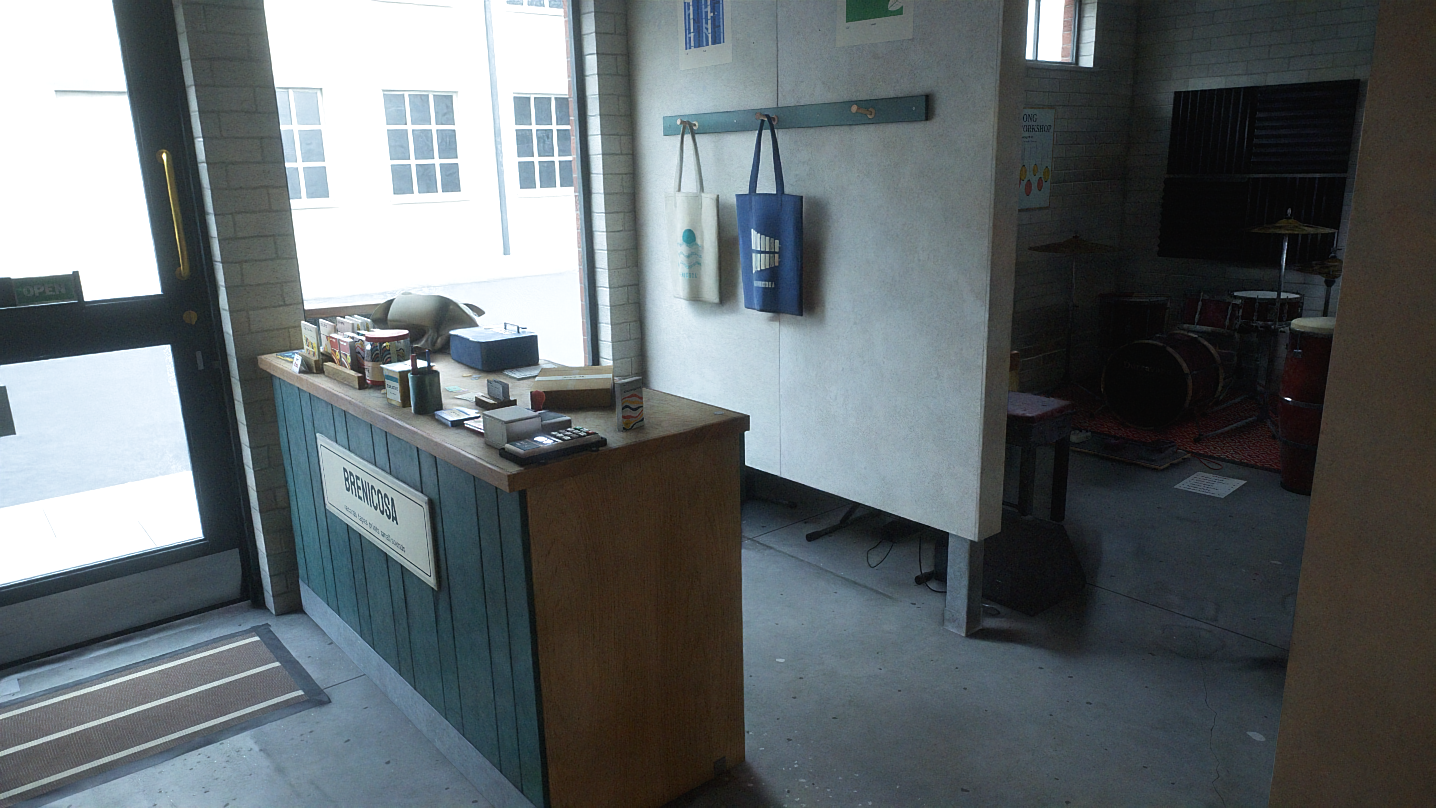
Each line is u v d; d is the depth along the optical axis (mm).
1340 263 4765
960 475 2903
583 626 2025
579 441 1961
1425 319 1107
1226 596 3246
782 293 3268
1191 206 6013
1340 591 1228
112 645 3105
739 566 2292
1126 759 2396
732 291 3559
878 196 2952
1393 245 1118
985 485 2871
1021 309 5855
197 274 3105
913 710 2631
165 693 2806
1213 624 3059
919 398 2971
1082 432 4927
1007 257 2735
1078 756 2413
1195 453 4750
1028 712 2607
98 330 2959
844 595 3329
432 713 2474
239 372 3079
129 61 2886
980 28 2582
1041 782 2317
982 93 2613
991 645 2966
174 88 2947
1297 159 5522
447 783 2373
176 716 2686
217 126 2915
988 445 2843
